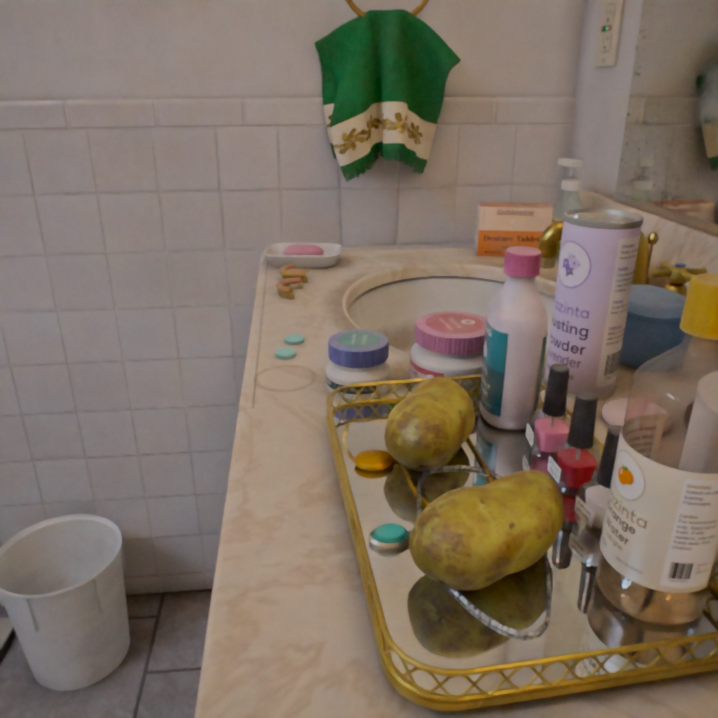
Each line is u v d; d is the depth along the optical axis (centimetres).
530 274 46.9
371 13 103.4
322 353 68.9
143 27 105.2
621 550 31.8
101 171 112.4
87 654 122.9
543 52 113.3
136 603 147.1
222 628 33.7
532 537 33.5
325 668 31.4
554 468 42.9
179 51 107.2
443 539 32.3
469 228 123.6
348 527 41.6
